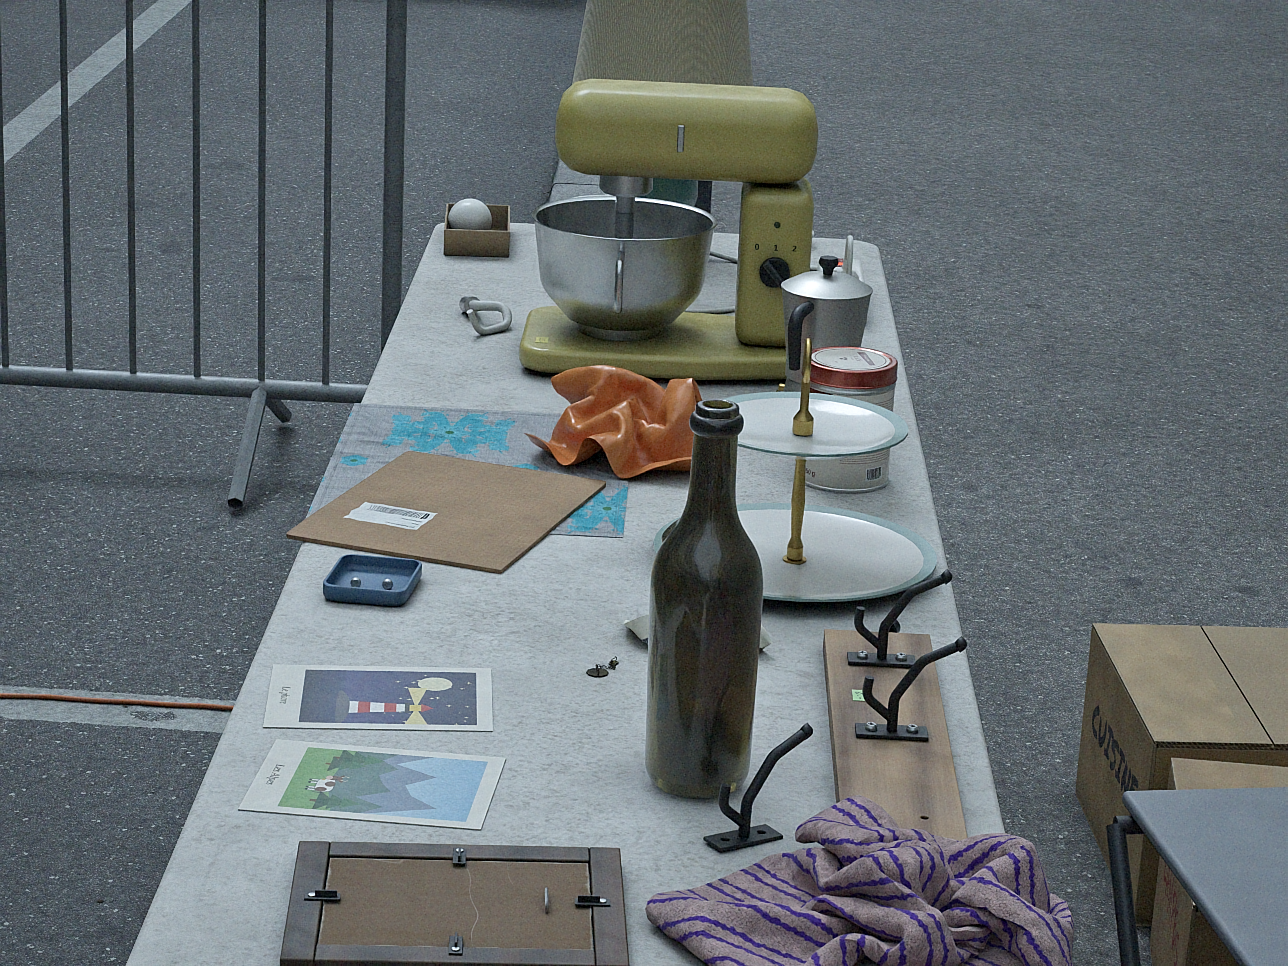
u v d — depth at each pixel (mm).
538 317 3288
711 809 2118
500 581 2557
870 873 1886
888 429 2586
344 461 2860
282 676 2322
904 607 2342
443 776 2151
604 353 3162
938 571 2632
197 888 1959
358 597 2483
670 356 3161
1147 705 3618
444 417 3015
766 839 2067
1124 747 3671
